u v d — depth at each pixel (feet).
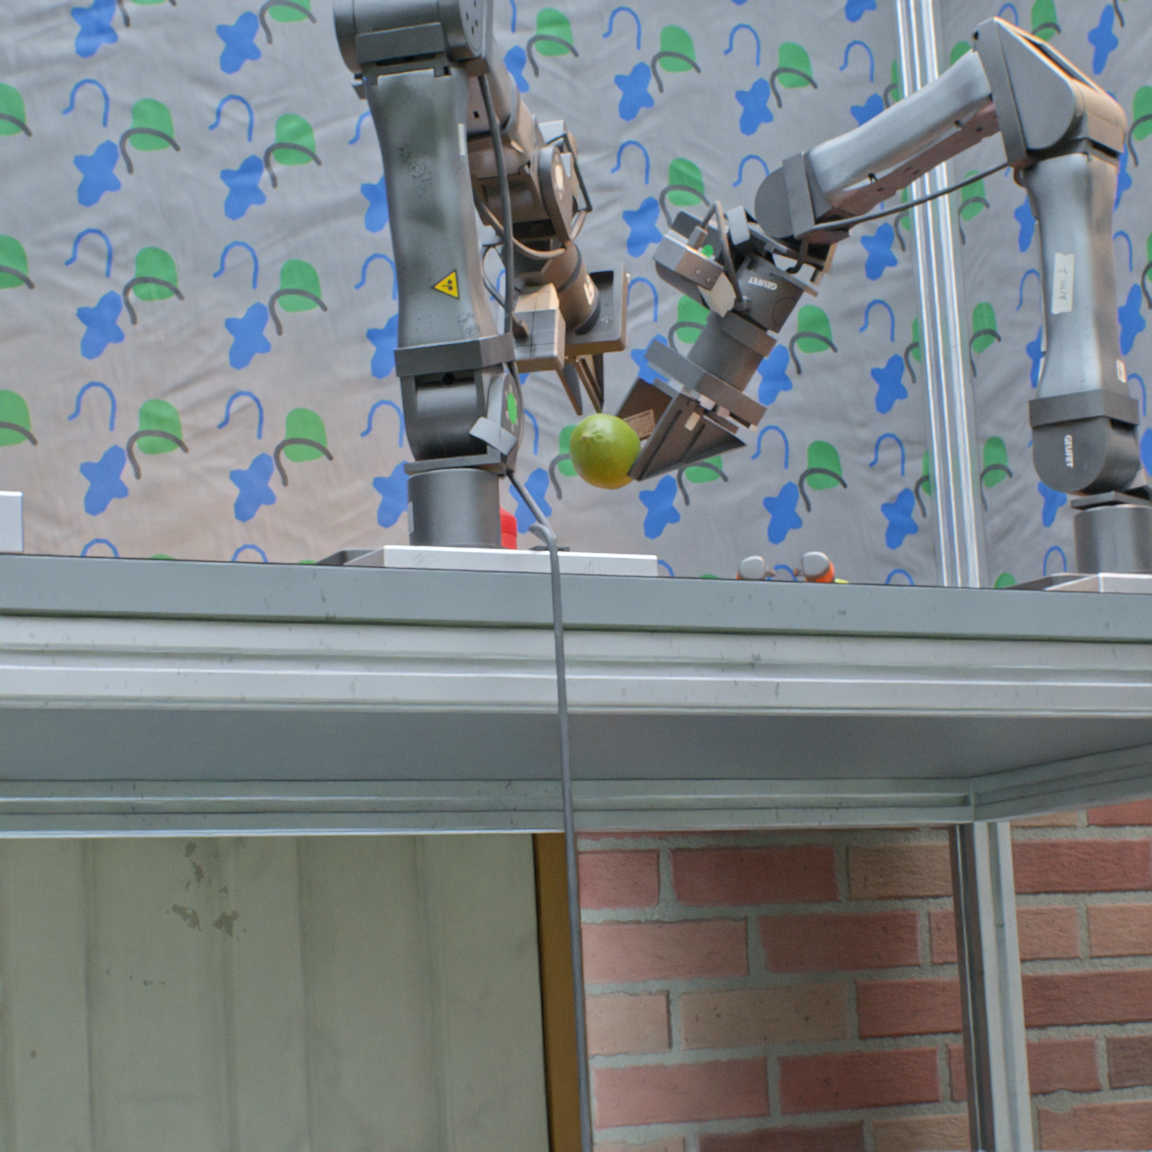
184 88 9.129
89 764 7.981
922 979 10.331
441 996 9.409
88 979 8.859
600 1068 9.631
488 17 6.291
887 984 10.253
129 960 8.915
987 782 9.795
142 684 5.446
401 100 6.126
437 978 9.422
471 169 6.779
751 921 10.021
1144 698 6.595
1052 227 7.147
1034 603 6.448
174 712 6.933
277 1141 9.034
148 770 8.217
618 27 9.962
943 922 10.419
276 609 5.568
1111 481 7.061
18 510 5.360
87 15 9.011
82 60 8.976
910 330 10.334
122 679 5.428
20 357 8.710
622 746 8.253
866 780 9.678
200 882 9.085
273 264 9.171
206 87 9.166
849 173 7.539
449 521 6.089
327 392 9.184
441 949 9.436
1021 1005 9.822
